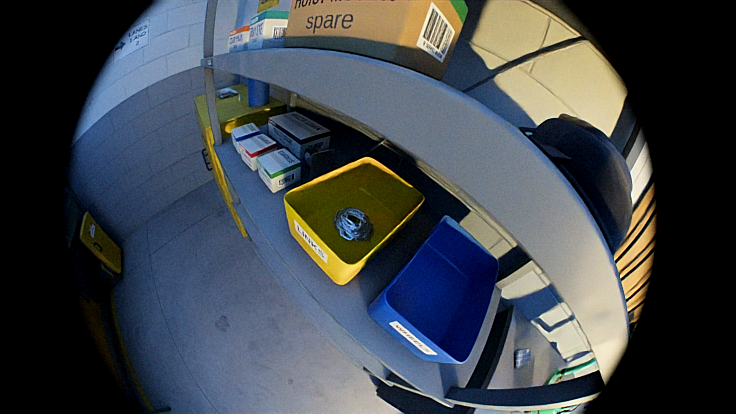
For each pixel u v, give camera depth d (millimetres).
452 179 59
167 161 985
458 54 278
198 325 764
